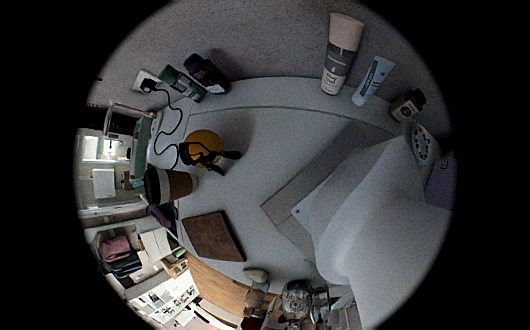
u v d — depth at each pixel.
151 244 0.708
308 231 0.130
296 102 0.156
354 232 0.052
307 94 0.151
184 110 0.233
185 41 0.065
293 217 0.141
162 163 0.261
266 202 0.151
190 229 0.205
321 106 0.145
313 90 0.148
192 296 1.211
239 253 0.169
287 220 0.143
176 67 0.124
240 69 0.169
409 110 0.053
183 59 0.108
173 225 0.242
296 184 0.141
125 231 0.498
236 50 0.115
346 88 0.130
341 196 0.068
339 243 0.058
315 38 0.071
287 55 0.121
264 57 0.133
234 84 0.189
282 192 0.146
